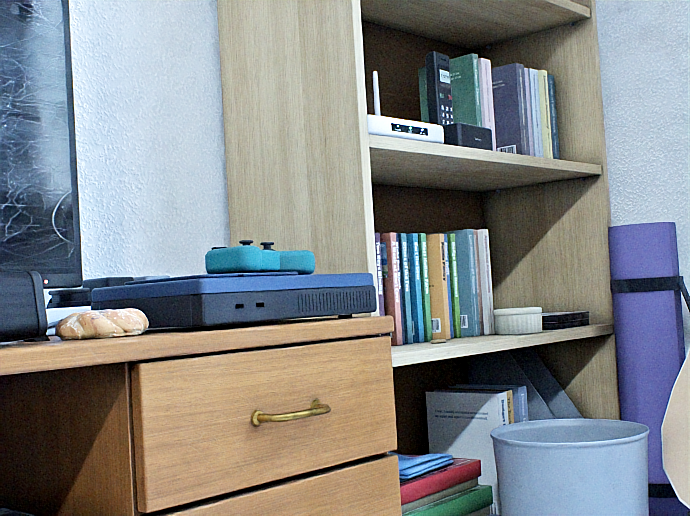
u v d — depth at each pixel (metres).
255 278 1.022
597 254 1.853
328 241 1.350
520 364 1.955
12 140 1.053
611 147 1.903
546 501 1.323
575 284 1.888
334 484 1.064
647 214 1.852
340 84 1.329
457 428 1.719
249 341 0.982
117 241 1.370
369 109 1.778
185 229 1.464
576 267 1.886
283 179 1.414
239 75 1.481
